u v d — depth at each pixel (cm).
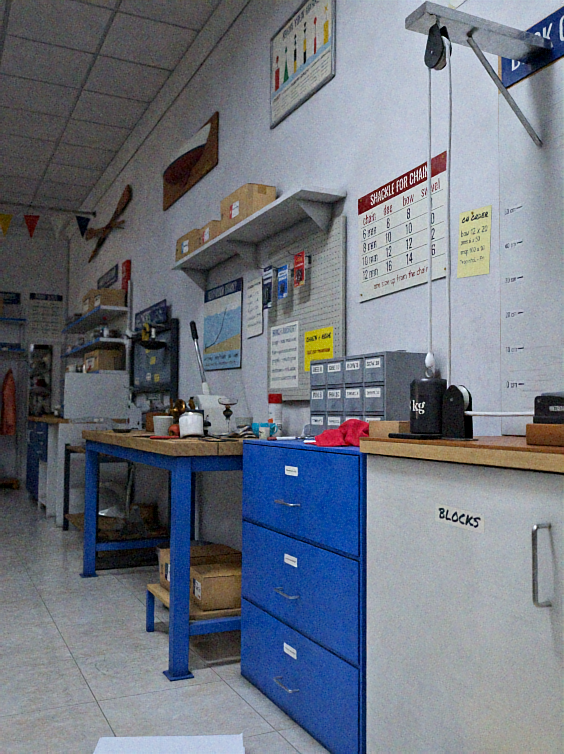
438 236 239.9
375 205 275.8
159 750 192.4
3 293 921.3
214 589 275.0
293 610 224.6
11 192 782.9
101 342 629.4
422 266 247.4
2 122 592.7
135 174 633.9
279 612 233.6
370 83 282.9
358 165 289.3
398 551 171.9
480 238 221.7
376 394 230.9
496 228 215.6
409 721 165.9
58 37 457.2
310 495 216.7
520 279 200.9
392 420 227.4
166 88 523.5
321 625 208.1
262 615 245.7
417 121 253.7
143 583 400.9
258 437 310.4
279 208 314.5
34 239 941.4
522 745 134.0
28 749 203.0
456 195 233.0
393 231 264.1
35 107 562.8
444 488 157.0
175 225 518.2
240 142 407.4
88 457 419.3
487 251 218.7
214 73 451.4
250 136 394.1
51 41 462.2
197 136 459.3
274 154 364.3
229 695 243.0
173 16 431.9
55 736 211.3
